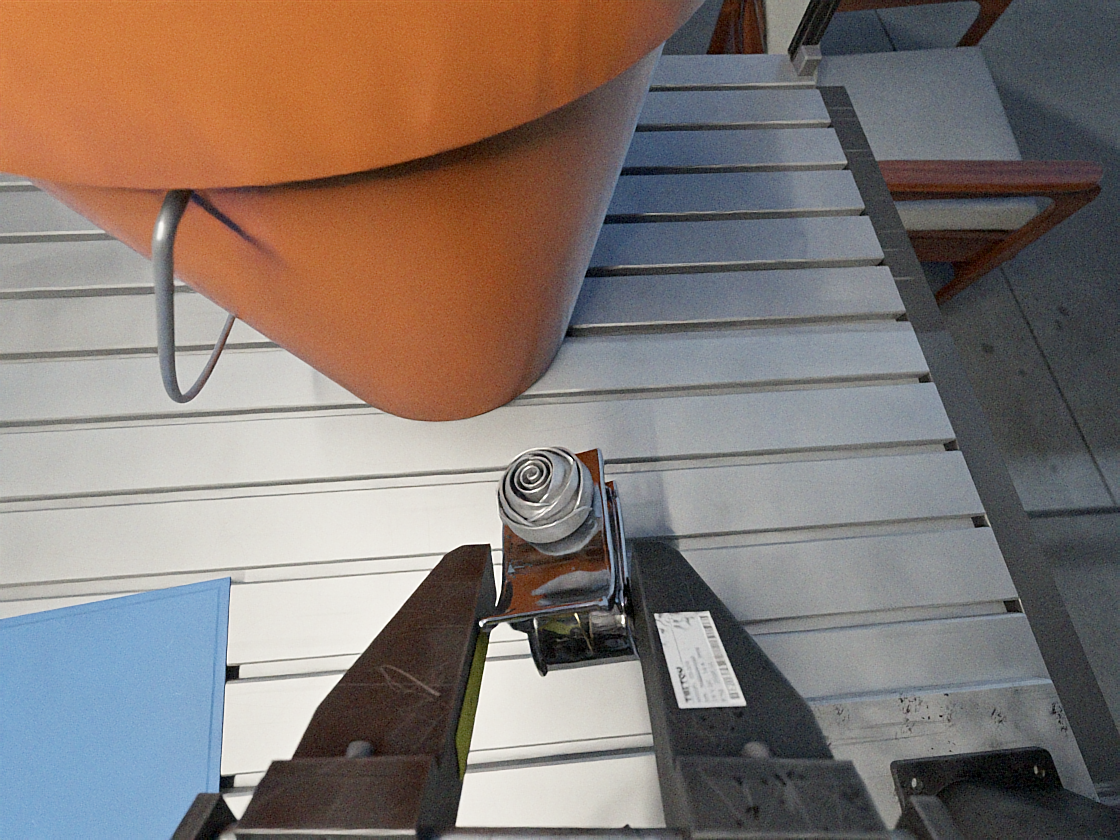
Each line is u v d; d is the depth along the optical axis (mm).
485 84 83
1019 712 264
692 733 102
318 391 332
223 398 327
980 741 258
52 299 351
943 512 316
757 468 323
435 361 211
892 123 1094
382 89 77
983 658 285
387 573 291
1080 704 281
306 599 283
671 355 352
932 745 257
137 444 314
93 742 253
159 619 276
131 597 279
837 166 434
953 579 301
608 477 317
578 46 88
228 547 292
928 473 326
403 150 88
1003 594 299
